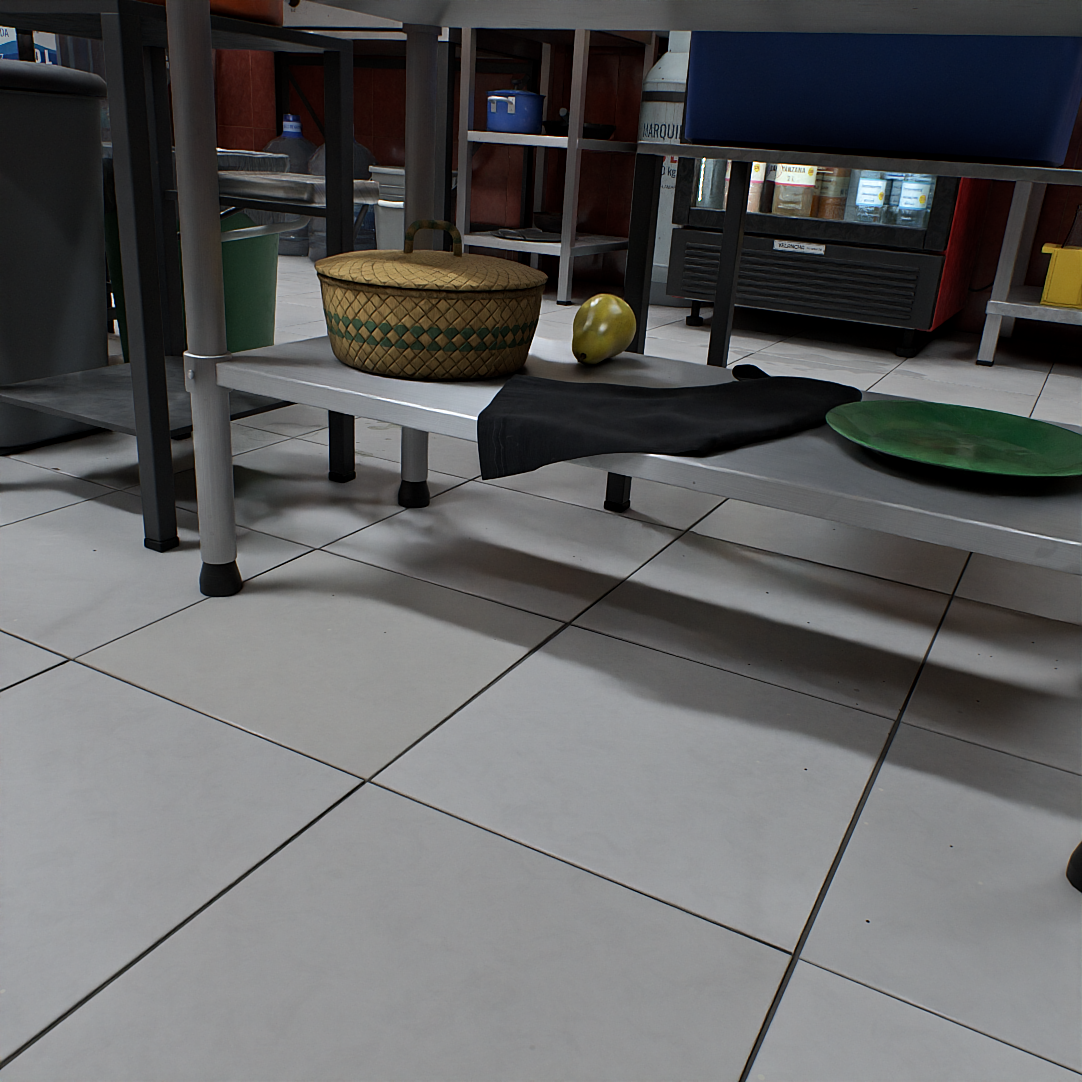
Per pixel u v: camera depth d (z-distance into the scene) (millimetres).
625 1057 541
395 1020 554
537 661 948
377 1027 549
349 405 884
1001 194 2922
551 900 649
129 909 618
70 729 794
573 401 868
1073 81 1053
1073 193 2837
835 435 844
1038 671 994
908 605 1125
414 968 589
